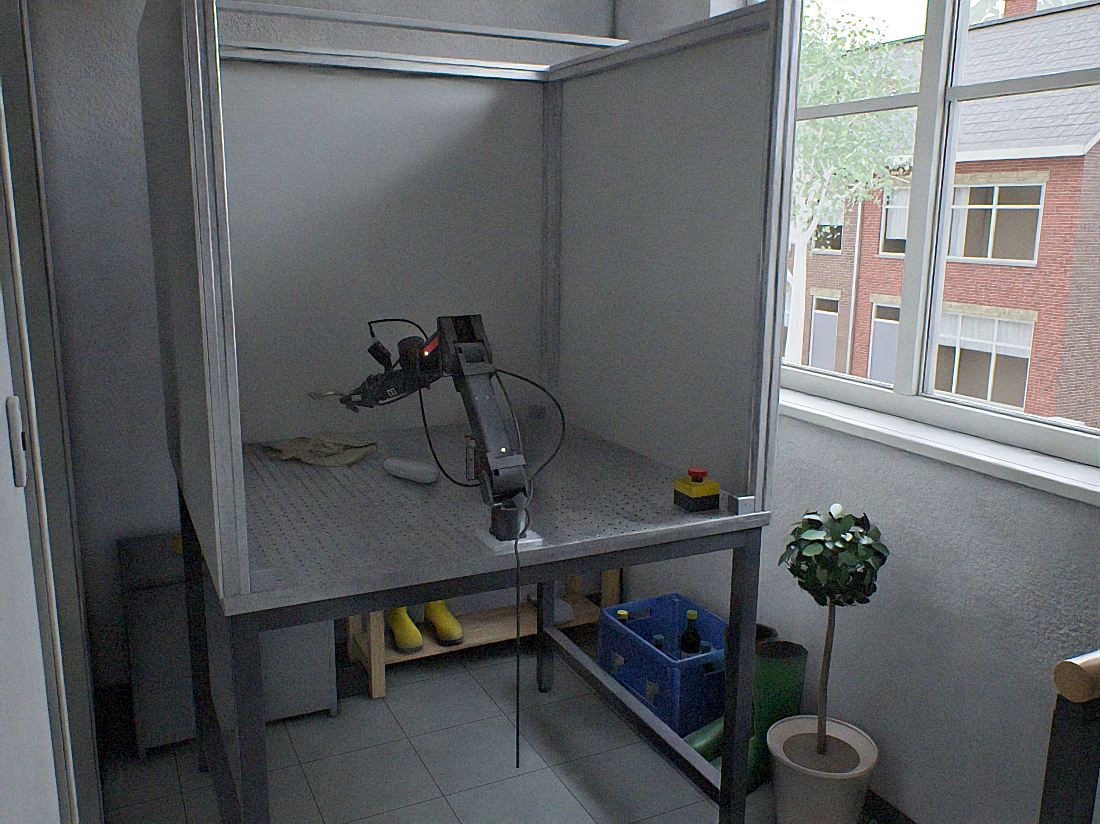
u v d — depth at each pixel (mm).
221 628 2570
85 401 2653
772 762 2226
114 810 2327
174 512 2818
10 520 791
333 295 2446
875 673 2307
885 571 2249
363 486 2053
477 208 2573
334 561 1613
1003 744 1988
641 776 2489
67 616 1864
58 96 2485
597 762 2551
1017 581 1924
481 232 2591
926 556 2133
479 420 1736
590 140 2454
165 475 2787
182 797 2381
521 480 1700
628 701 2438
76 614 1871
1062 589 1835
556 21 3056
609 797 2399
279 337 2406
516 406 2740
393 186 2460
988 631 1998
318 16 1931
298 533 1750
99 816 1968
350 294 2465
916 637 2179
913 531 2161
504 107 2552
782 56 1714
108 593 2779
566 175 2591
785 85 1740
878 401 2391
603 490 2043
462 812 2333
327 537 1731
